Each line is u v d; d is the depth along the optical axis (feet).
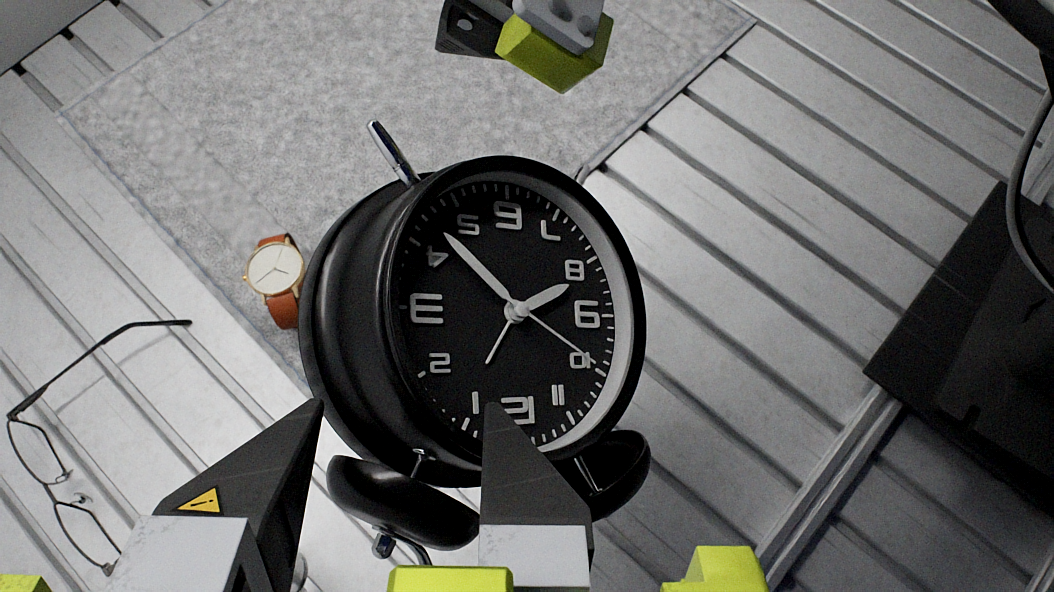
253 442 0.594
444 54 1.968
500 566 0.420
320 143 1.862
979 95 1.924
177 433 1.593
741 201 1.847
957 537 1.493
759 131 1.882
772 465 1.588
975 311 1.594
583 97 1.910
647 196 1.820
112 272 1.742
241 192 1.808
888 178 1.826
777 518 1.513
